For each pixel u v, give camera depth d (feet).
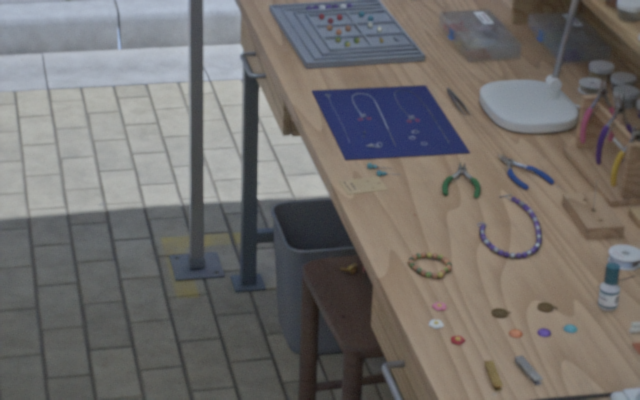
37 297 11.993
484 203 8.186
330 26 10.315
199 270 12.370
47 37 16.408
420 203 8.162
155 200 13.486
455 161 8.636
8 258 12.493
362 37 10.244
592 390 6.639
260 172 14.042
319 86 9.535
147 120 14.985
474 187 8.352
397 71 9.794
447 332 7.021
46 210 13.254
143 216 13.209
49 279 12.215
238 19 16.775
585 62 10.034
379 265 7.553
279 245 11.250
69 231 12.964
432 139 8.866
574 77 9.799
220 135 14.733
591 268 7.594
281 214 11.523
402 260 7.605
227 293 12.108
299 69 9.772
